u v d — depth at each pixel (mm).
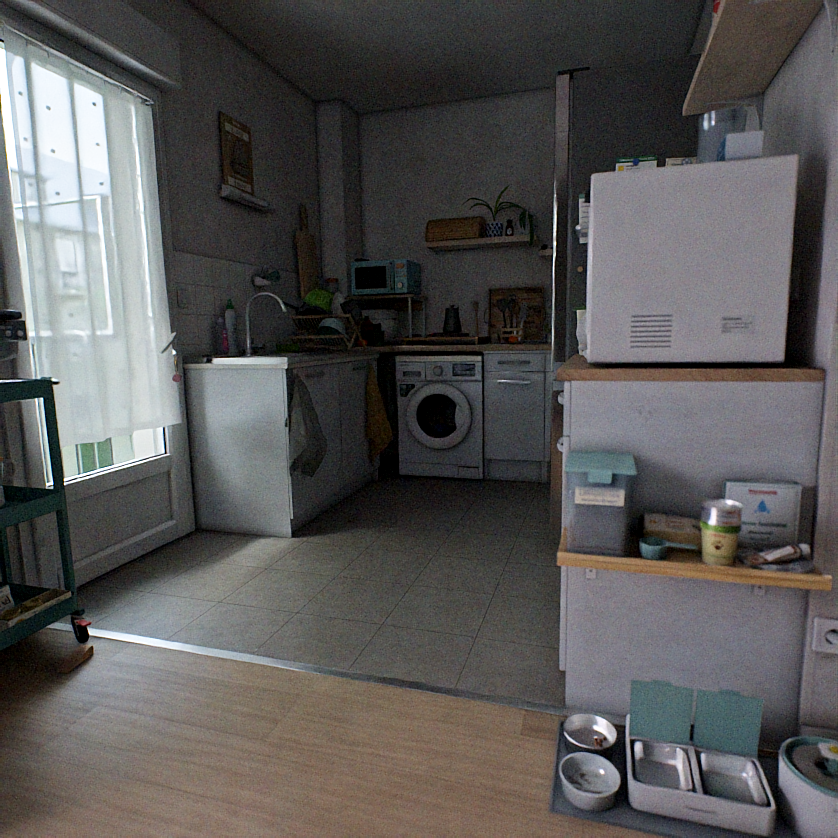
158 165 2719
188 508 2979
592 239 1390
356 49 3426
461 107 4214
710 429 1347
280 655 1826
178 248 2884
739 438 1331
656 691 1288
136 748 1423
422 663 1767
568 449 1454
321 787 1289
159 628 2011
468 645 1864
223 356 3078
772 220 1276
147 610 2146
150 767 1359
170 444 2823
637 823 1177
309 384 2996
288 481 2848
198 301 3025
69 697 1632
